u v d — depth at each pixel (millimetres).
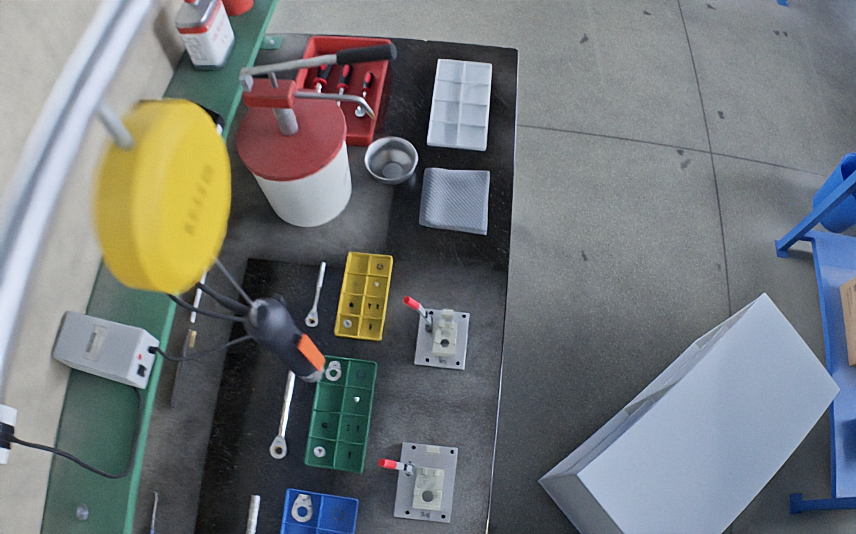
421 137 1355
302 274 1215
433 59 1457
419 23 2655
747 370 1430
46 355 785
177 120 277
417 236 1250
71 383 843
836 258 1984
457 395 1113
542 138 2378
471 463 1059
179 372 1114
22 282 178
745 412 1383
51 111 198
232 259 1229
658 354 2004
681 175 2313
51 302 794
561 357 2004
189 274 306
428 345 1145
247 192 1296
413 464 1007
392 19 2667
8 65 616
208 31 1004
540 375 1979
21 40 630
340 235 1251
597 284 2115
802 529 1709
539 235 2196
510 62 1454
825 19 2822
